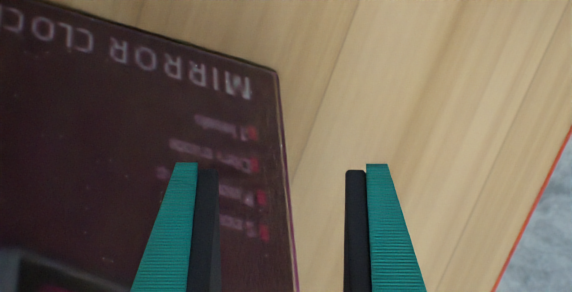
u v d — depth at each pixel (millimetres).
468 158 320
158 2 291
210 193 128
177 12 293
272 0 293
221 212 264
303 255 331
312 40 300
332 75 305
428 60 305
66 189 253
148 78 283
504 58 307
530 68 309
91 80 276
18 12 282
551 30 304
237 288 252
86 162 260
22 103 264
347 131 313
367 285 118
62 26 284
